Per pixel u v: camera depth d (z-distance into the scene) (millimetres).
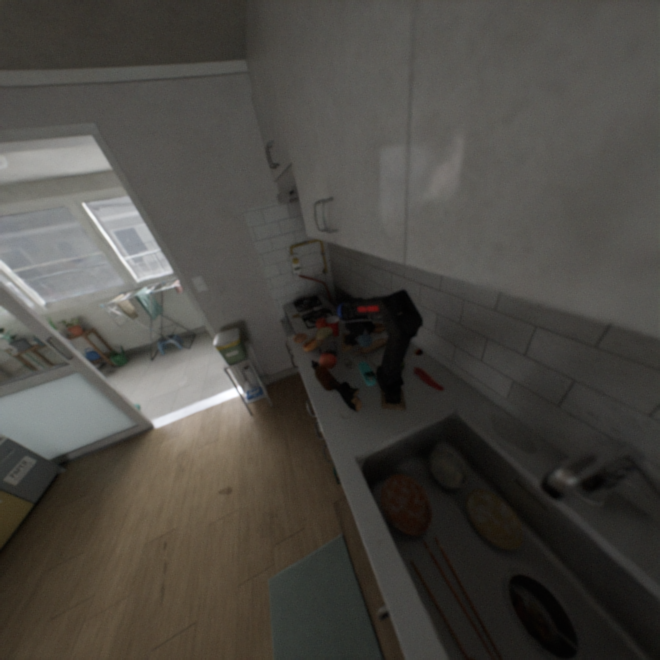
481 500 666
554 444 587
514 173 226
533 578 541
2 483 1482
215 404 2132
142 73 1079
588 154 180
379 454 699
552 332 508
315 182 745
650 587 410
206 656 934
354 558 1073
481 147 246
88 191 2489
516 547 572
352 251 1362
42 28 825
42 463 1703
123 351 3296
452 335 799
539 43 186
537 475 546
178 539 1278
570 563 534
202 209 1404
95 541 1362
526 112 205
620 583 451
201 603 1055
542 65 188
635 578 426
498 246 263
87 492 1637
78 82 1034
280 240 1640
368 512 542
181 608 1056
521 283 253
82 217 2567
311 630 928
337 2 384
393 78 325
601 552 463
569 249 207
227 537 1238
